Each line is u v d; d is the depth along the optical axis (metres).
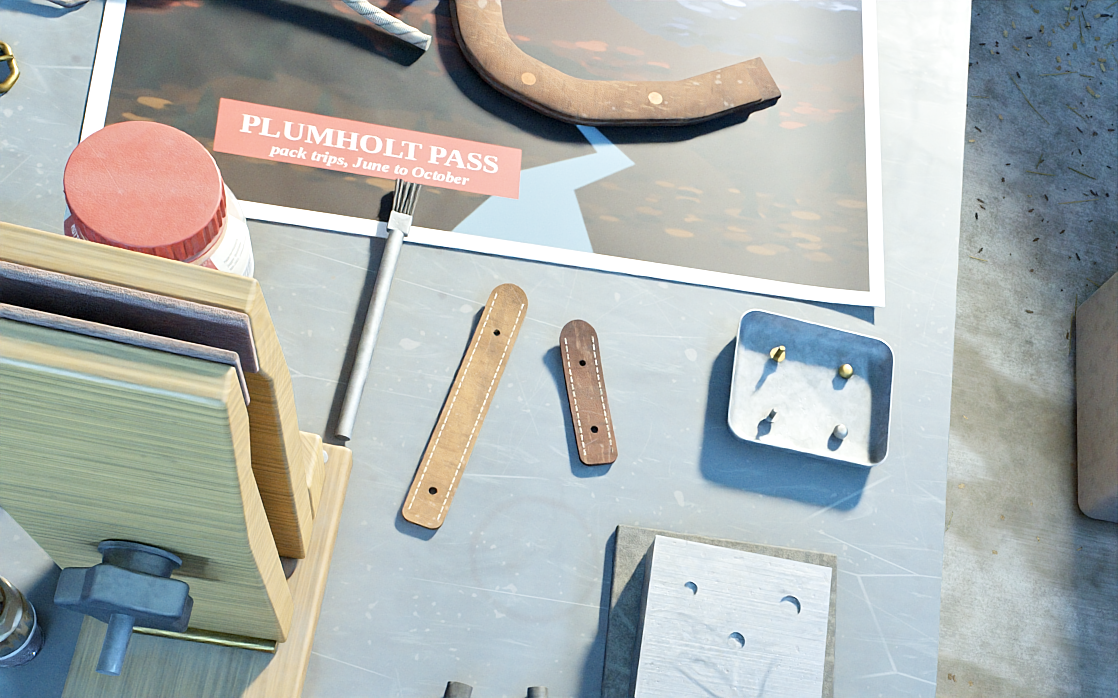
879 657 0.720
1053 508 1.924
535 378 0.705
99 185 0.578
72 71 0.675
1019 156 2.108
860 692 0.711
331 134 0.709
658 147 0.773
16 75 0.661
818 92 0.822
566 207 0.742
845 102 0.824
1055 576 1.889
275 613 0.544
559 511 0.687
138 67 0.686
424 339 0.692
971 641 1.814
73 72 0.675
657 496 0.707
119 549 0.444
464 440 0.679
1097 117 2.188
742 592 0.673
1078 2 2.256
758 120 0.802
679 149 0.778
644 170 0.765
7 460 0.389
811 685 0.670
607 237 0.744
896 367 0.781
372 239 0.700
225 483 0.395
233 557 0.453
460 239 0.715
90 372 0.344
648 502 0.705
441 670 0.643
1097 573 1.914
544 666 0.660
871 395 0.767
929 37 0.868
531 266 0.725
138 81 0.684
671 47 0.798
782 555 0.714
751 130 0.798
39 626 0.588
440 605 0.653
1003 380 1.965
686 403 0.730
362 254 0.695
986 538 1.872
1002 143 2.105
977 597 1.838
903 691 0.719
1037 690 1.823
